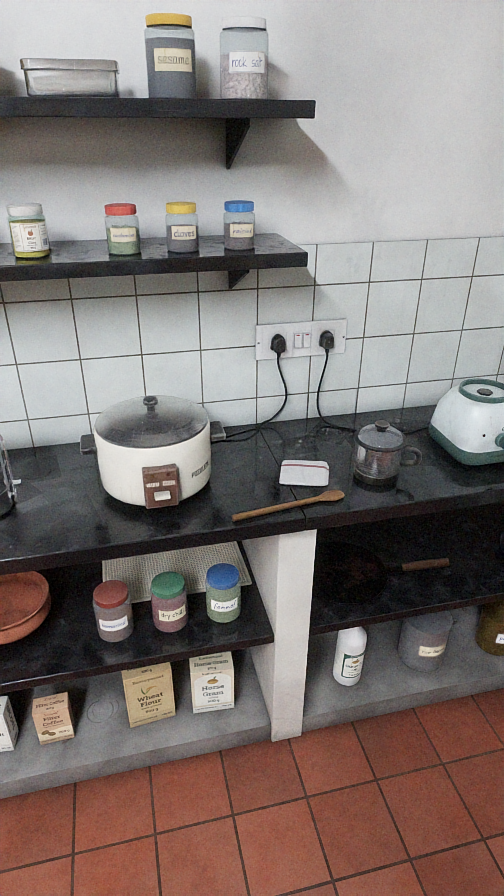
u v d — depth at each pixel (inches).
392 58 50.01
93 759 61.00
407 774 62.53
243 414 63.24
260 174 52.07
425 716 68.63
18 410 57.14
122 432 46.99
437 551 68.88
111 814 58.81
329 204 54.77
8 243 49.64
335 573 65.23
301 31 47.50
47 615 56.97
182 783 61.58
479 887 53.35
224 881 53.68
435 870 54.54
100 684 69.09
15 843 56.42
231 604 57.77
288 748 65.06
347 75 49.84
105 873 54.21
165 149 49.35
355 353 62.81
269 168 52.00
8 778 59.20
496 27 50.73
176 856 55.49
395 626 77.19
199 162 50.44
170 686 63.01
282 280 56.98
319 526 49.99
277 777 62.19
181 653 55.86
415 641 69.03
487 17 50.19
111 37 44.80
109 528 47.65
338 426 63.20
